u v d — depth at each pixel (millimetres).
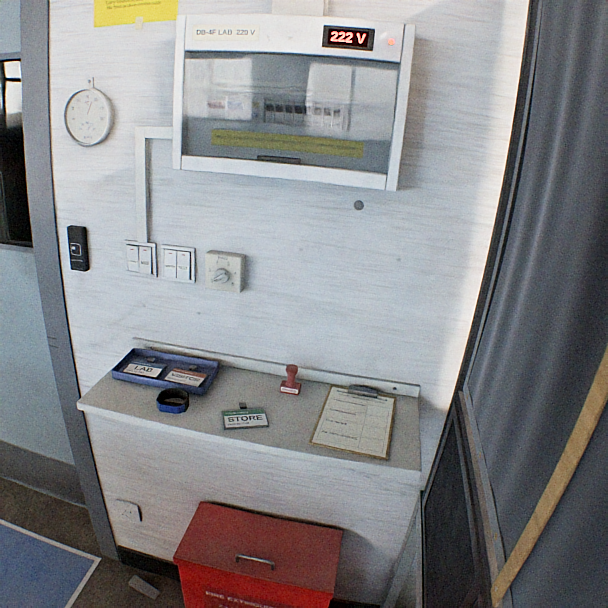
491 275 847
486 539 587
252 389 1040
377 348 1044
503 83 782
